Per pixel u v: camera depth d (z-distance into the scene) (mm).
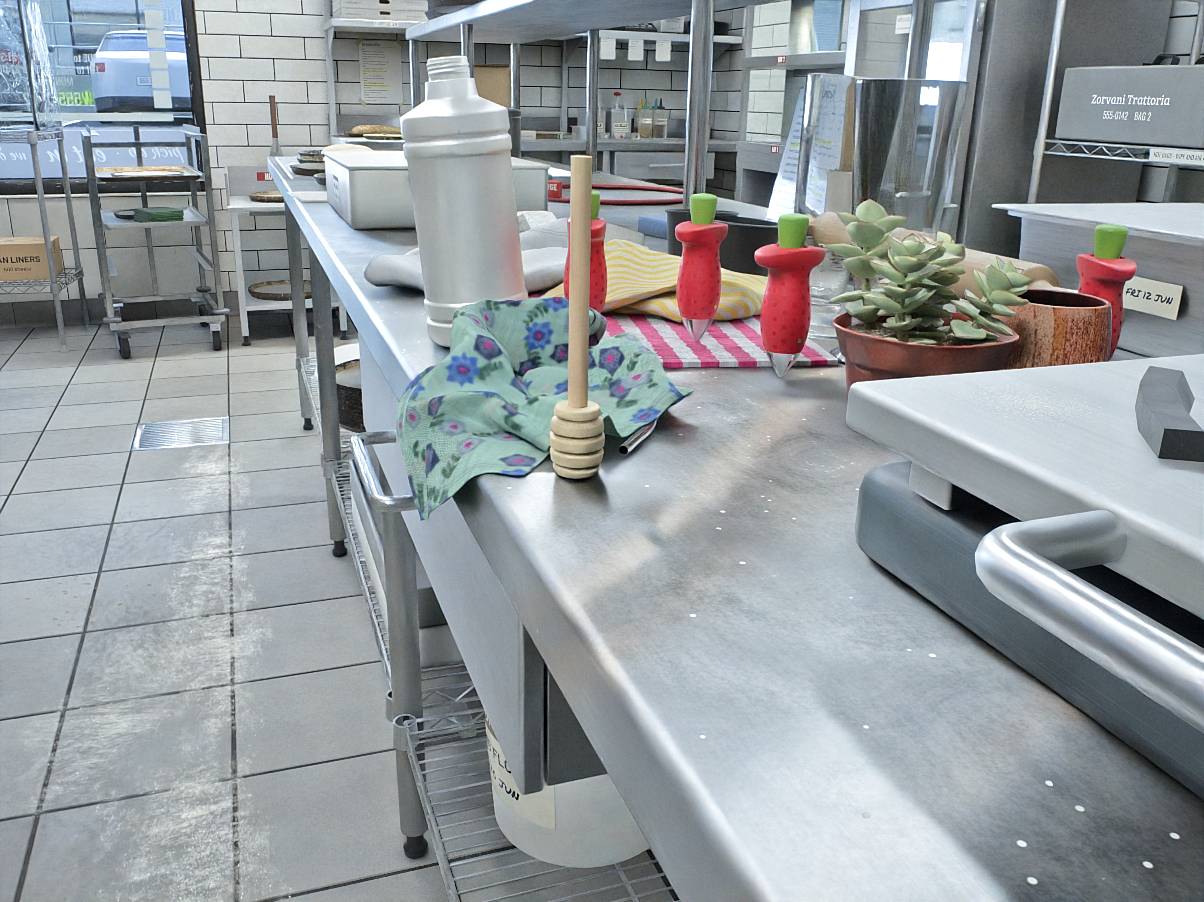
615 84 5398
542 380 654
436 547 733
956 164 2687
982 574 252
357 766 1690
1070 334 585
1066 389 384
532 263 968
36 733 1751
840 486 506
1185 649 202
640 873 1469
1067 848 259
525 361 684
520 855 1499
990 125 2656
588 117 2617
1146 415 328
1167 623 287
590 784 1071
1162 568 257
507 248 740
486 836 1536
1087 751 299
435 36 2952
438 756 1722
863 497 412
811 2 4666
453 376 608
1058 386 388
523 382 664
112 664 1971
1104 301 608
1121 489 282
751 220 1154
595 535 443
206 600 2231
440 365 606
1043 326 588
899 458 549
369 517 1695
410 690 1385
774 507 478
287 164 2783
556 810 1090
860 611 381
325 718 1819
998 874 250
